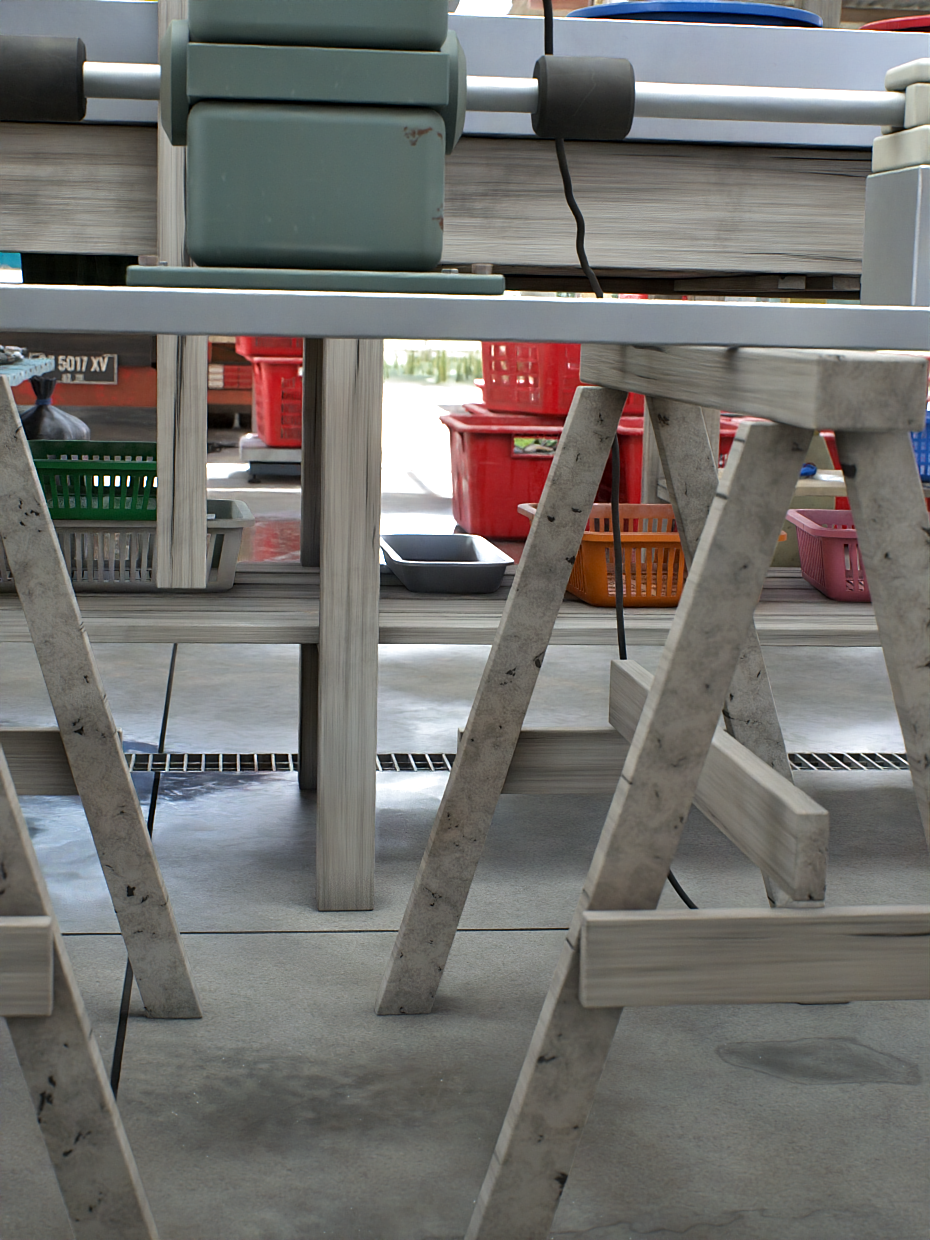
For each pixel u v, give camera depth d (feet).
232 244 4.706
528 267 7.470
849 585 8.653
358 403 7.000
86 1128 4.328
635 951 4.348
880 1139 5.366
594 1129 5.388
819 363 4.016
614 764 6.280
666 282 8.952
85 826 8.344
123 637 7.222
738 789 4.846
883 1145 5.328
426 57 4.692
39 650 5.940
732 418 21.199
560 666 12.340
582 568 7.939
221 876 7.669
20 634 7.180
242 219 4.700
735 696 6.214
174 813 8.591
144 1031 6.028
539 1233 4.479
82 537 8.610
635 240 7.115
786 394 4.212
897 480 4.336
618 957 4.345
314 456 8.843
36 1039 4.290
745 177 7.126
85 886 7.495
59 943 4.288
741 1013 6.308
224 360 32.936
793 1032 6.152
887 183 5.198
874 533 4.347
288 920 7.145
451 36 4.917
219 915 7.183
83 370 30.329
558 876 7.781
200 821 8.470
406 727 10.452
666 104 5.041
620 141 7.096
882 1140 5.360
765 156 7.123
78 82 4.824
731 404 4.623
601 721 10.725
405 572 8.155
